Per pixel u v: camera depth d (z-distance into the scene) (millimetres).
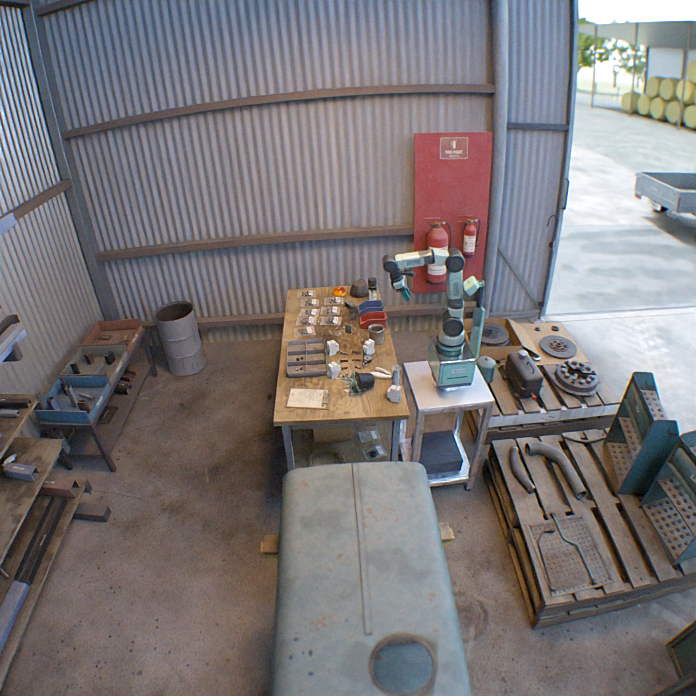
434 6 2817
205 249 3973
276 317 4313
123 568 2522
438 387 2370
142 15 3001
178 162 3661
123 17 3011
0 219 2037
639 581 1685
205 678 1917
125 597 2347
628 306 4267
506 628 1916
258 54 3144
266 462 3194
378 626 1241
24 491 2162
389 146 3468
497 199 3472
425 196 3536
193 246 3965
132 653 2043
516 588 2095
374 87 3124
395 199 3697
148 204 3876
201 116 3439
